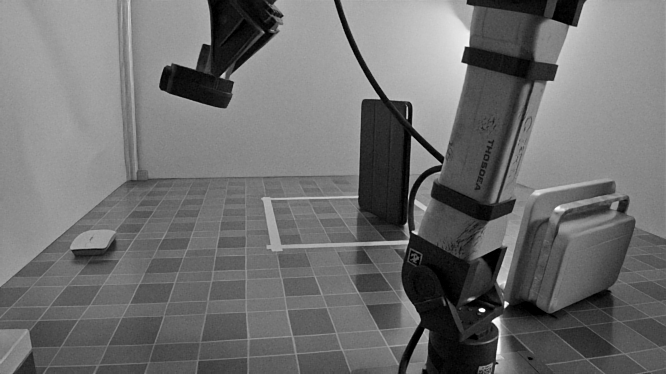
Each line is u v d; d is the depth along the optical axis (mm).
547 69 340
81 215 968
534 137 1327
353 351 500
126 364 462
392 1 1406
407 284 423
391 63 1445
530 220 559
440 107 1501
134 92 1333
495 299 432
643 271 724
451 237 382
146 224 937
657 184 906
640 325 551
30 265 705
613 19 1008
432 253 398
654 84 906
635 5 942
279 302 612
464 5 1446
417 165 1528
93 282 654
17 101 685
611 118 1029
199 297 620
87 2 1003
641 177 947
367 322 563
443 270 392
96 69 1077
